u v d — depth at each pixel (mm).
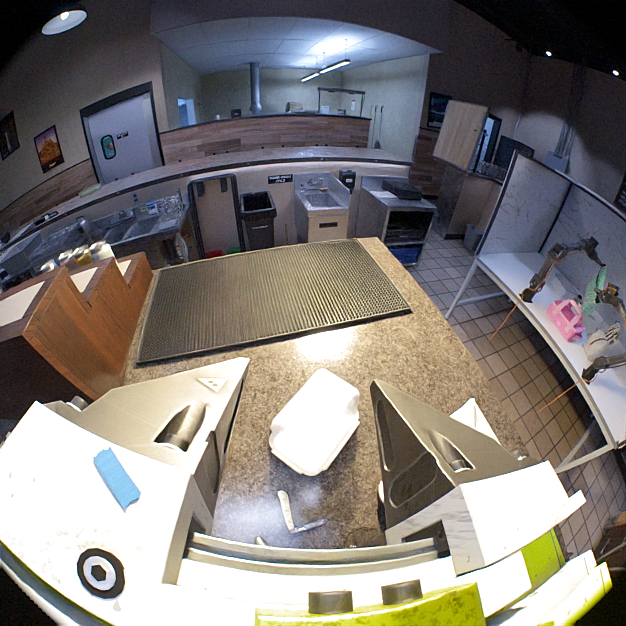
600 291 781
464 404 467
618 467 783
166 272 743
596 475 849
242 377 84
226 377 76
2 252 1219
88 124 1826
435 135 3397
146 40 1274
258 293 688
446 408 463
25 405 285
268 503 336
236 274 736
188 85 3102
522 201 1260
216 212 2118
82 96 1415
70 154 1929
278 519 317
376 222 2196
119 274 519
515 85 2480
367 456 400
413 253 2451
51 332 256
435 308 676
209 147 2824
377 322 630
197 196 1940
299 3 1288
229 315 623
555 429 1247
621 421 571
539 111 2546
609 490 688
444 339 595
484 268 1504
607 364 661
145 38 1242
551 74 1695
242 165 1833
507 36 1587
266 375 514
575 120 1830
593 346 848
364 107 4607
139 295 629
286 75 4688
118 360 465
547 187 1192
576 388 1472
